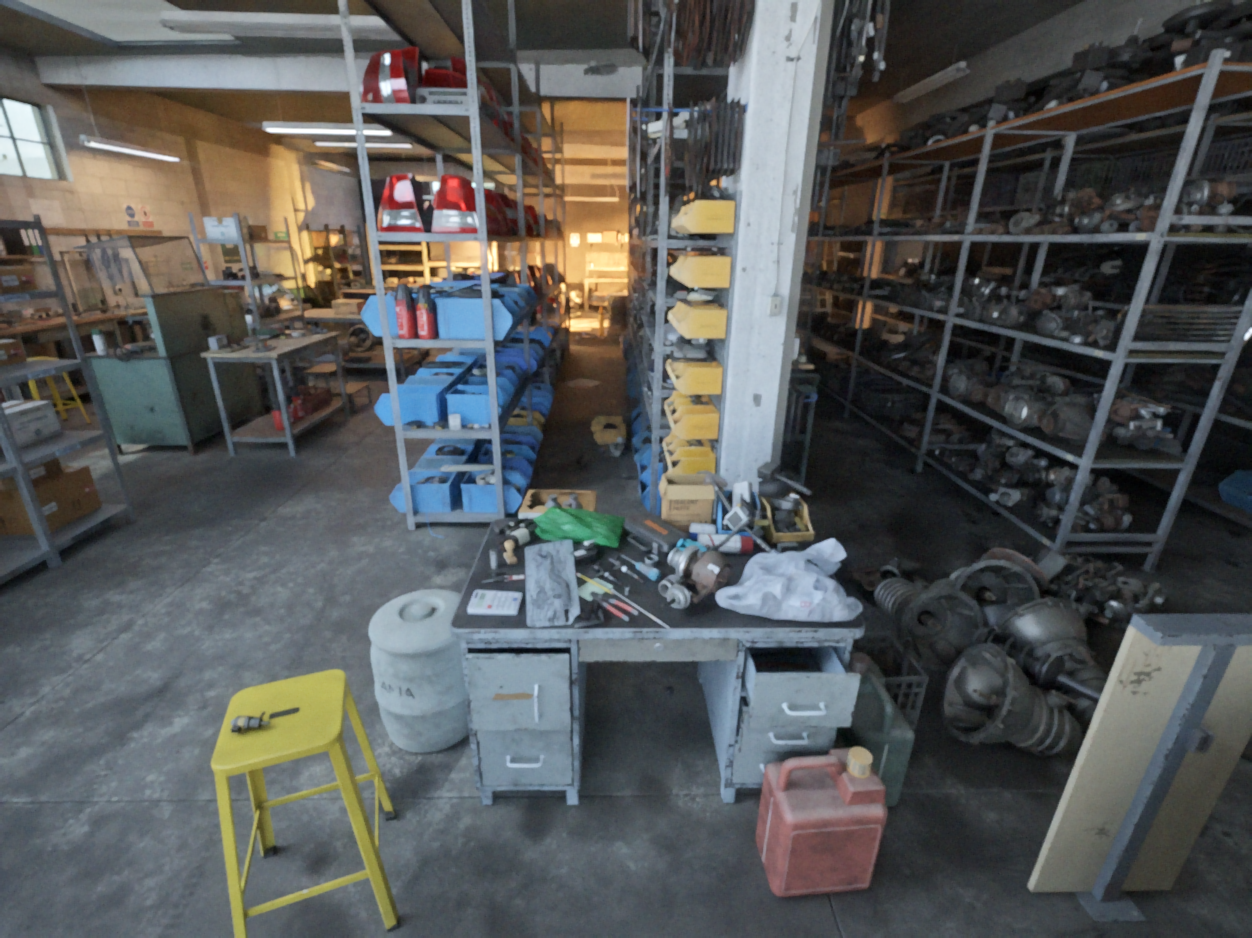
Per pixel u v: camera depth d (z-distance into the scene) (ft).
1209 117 13.901
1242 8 12.933
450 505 12.452
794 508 7.003
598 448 17.465
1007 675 6.808
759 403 8.577
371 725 7.444
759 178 7.493
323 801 6.434
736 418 8.647
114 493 13.904
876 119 29.961
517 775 6.152
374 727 7.415
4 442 9.893
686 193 20.747
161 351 15.185
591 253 50.442
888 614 9.352
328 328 39.015
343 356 26.019
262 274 20.014
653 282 14.593
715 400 9.409
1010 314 12.833
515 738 5.968
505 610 5.572
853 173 21.737
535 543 6.902
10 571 9.956
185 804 6.374
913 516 13.441
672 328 10.823
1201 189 9.739
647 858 5.900
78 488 11.795
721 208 7.664
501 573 6.273
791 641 5.627
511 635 5.392
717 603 5.818
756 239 7.756
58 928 5.221
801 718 5.459
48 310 21.629
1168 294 15.041
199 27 12.151
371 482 14.777
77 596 9.965
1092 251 17.368
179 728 7.349
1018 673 6.926
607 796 6.575
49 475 11.388
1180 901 5.595
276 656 8.631
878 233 19.600
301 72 21.467
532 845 6.007
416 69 10.056
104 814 6.249
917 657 8.512
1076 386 19.825
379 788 6.105
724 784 6.281
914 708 7.438
